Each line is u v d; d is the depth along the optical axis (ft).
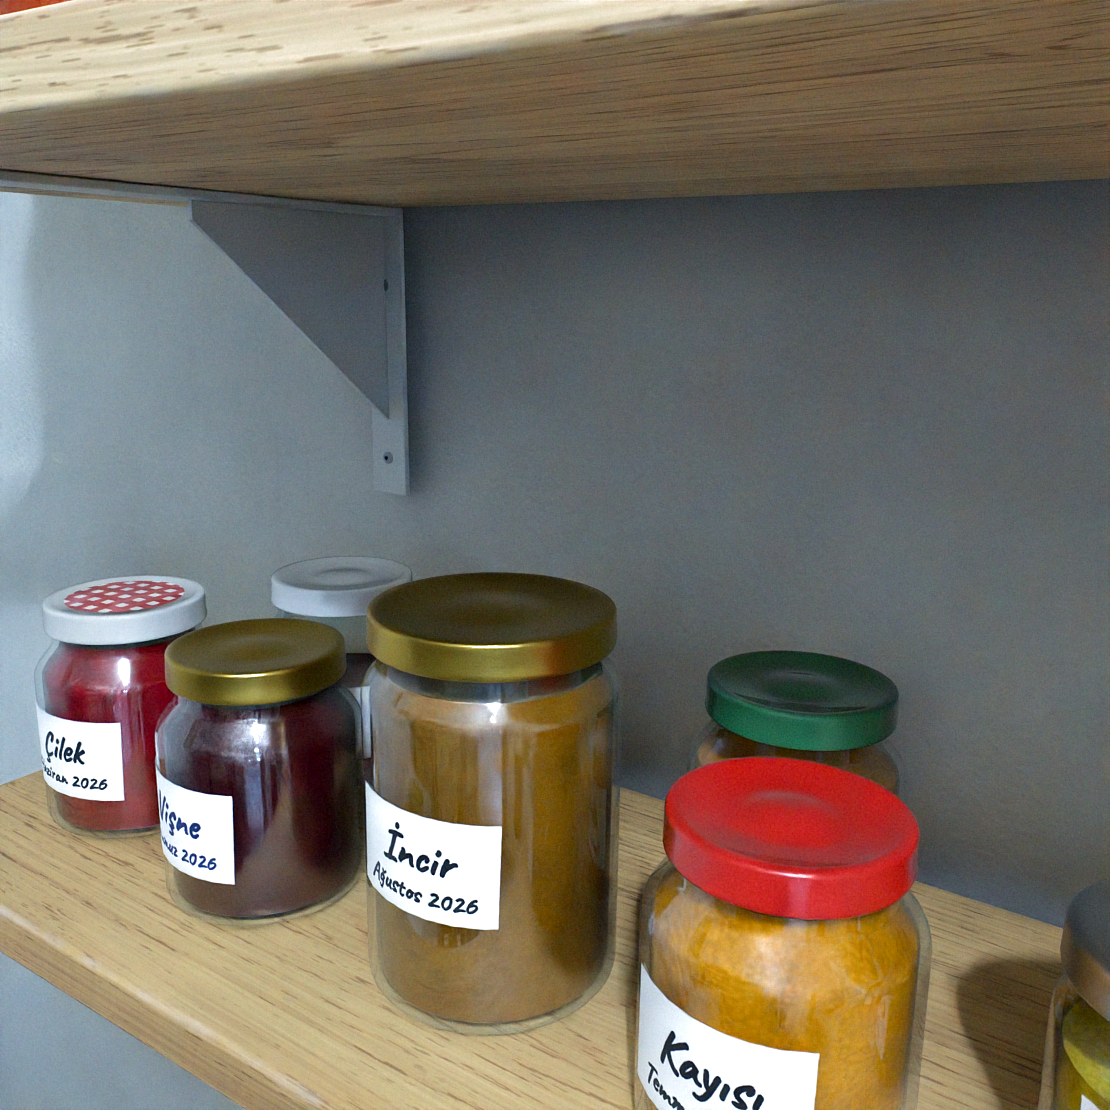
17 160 1.146
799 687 1.261
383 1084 1.097
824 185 1.288
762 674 1.312
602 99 0.698
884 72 0.603
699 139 0.886
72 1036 3.110
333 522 2.081
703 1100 0.919
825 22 0.489
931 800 1.498
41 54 0.787
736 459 1.566
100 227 2.314
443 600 1.214
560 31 0.544
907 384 1.406
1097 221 1.250
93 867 1.492
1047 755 1.397
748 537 1.580
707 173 1.158
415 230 1.825
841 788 1.015
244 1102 1.150
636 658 1.736
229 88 0.691
